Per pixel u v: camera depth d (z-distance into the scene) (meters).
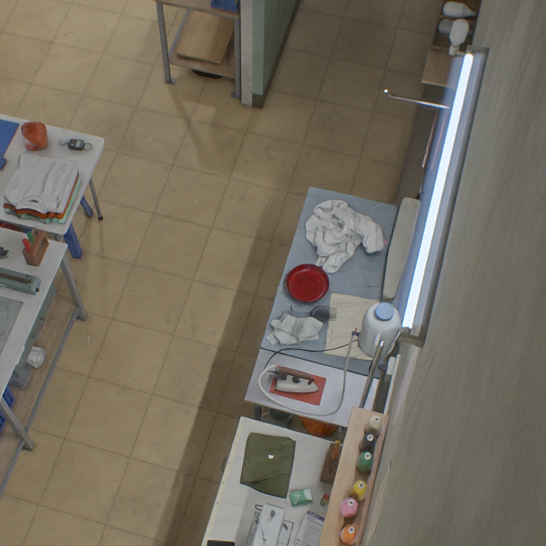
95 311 5.347
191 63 5.941
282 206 5.646
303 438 4.151
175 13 6.422
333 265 4.422
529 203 1.312
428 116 5.399
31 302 4.472
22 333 4.395
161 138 5.917
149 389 5.108
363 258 4.473
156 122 5.979
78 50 6.289
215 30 6.022
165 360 5.188
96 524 4.766
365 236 4.400
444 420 1.669
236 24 5.452
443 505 1.400
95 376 5.155
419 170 5.071
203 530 4.735
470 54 3.139
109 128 5.968
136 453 4.938
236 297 5.361
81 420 5.035
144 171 5.800
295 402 4.149
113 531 4.746
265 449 4.111
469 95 3.615
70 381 5.145
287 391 4.154
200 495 4.821
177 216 5.635
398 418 2.928
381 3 6.407
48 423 5.033
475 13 4.682
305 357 4.238
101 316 5.330
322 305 4.360
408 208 4.422
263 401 4.156
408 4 6.395
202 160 5.826
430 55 4.627
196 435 4.975
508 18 2.608
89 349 5.234
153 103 6.053
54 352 5.020
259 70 5.679
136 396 5.091
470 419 1.348
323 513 3.989
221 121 5.967
